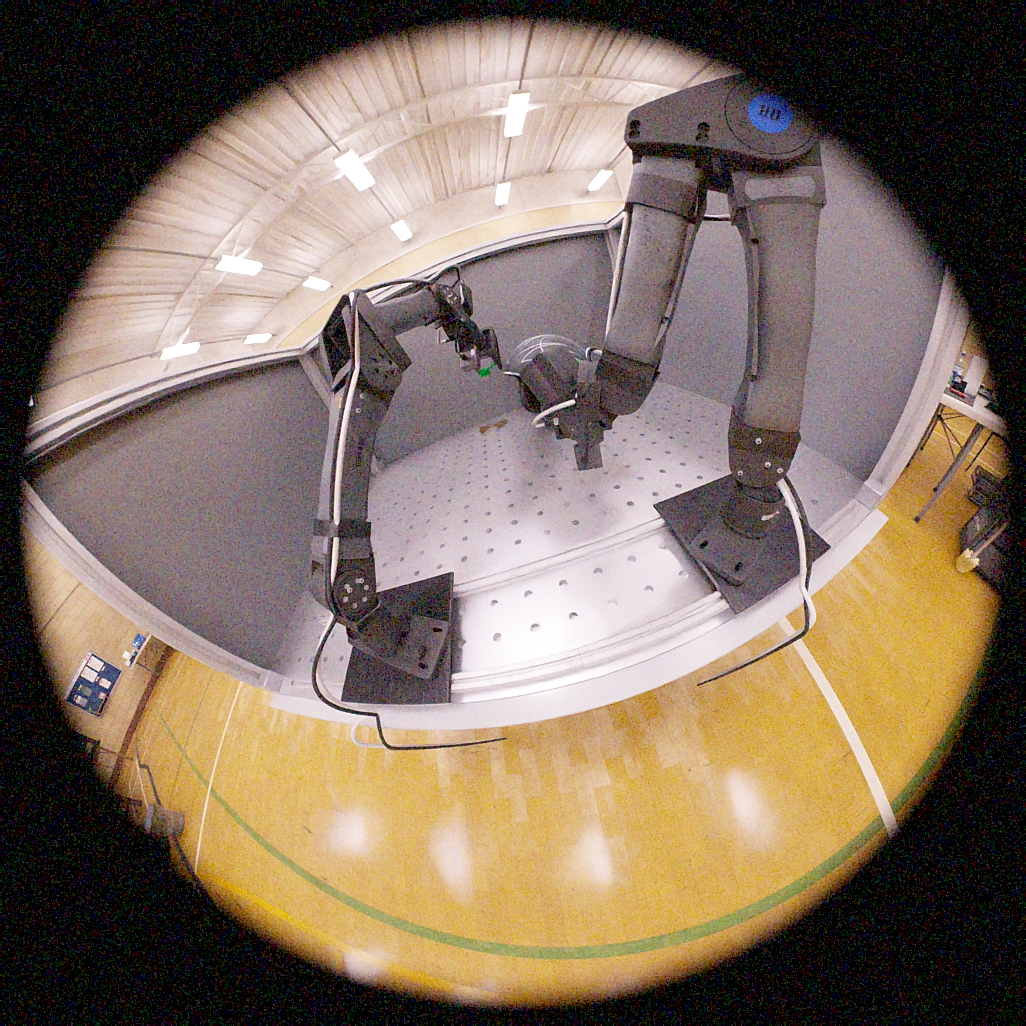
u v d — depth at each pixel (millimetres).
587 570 303
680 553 269
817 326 169
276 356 466
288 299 5143
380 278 5793
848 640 364
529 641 257
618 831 331
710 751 413
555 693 206
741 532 212
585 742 587
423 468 777
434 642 252
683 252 97
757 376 122
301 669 299
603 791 445
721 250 250
